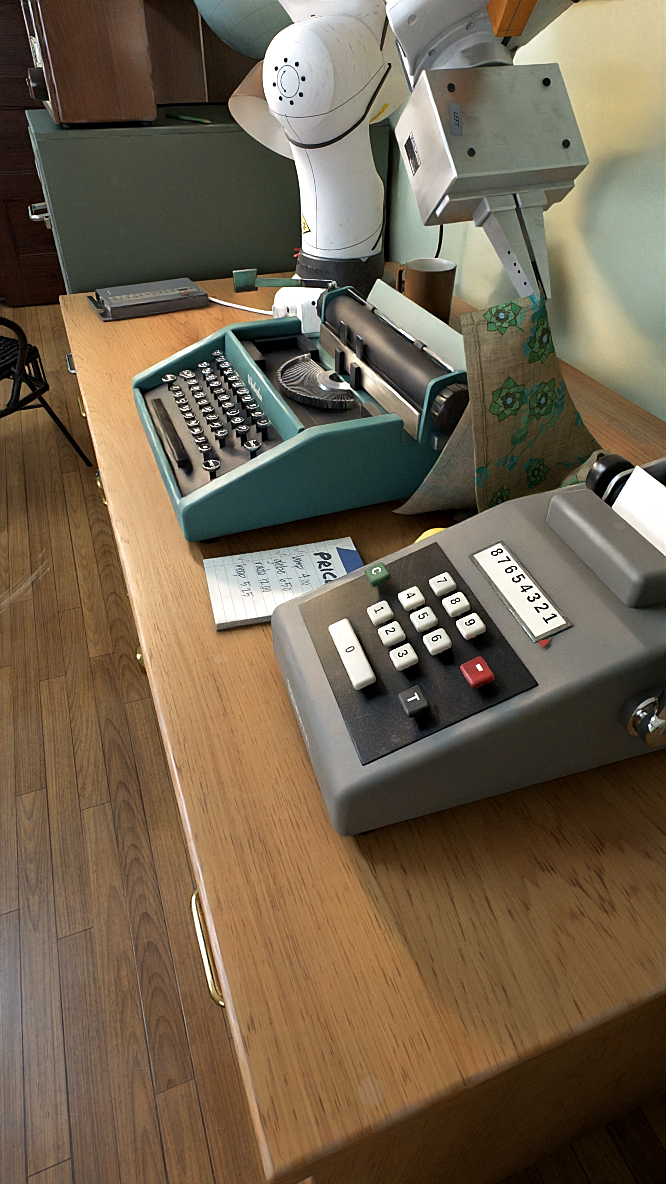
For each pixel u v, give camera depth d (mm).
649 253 854
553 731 396
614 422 853
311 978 357
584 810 433
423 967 361
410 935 374
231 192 1302
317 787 445
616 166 872
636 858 408
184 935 1110
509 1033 338
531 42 962
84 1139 907
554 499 460
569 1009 346
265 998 349
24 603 1739
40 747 1395
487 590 445
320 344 826
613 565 411
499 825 425
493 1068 327
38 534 1972
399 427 636
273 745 471
